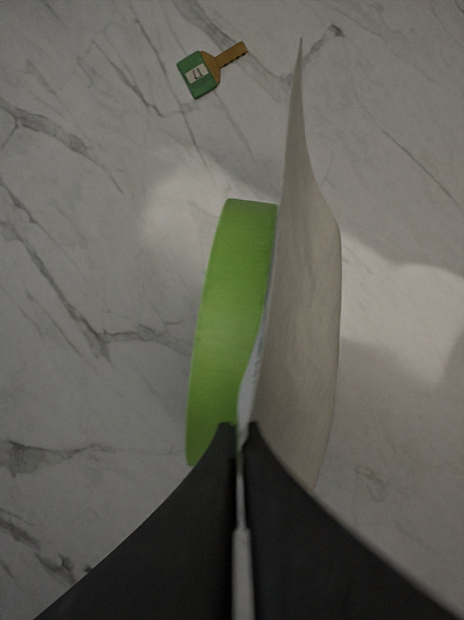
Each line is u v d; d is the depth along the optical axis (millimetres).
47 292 297
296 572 56
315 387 218
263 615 52
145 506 303
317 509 71
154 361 295
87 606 52
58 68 286
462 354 280
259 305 159
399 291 280
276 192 281
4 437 307
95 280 294
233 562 77
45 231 294
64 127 288
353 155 276
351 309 283
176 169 285
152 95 283
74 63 285
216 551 62
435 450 286
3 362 303
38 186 292
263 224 178
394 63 270
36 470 307
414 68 270
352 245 280
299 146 188
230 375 158
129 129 285
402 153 274
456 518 288
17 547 313
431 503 288
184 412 296
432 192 274
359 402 287
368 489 291
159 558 60
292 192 177
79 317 297
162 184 286
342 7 270
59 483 307
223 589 57
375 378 285
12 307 300
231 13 275
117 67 283
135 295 293
